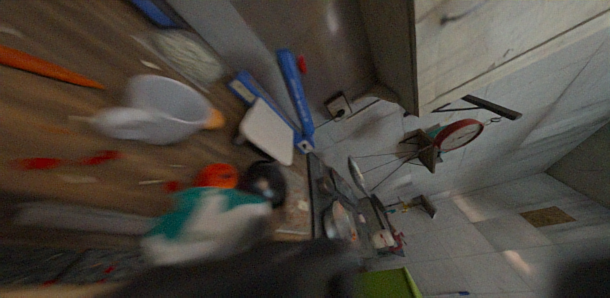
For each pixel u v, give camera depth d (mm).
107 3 261
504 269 1341
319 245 73
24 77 153
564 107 856
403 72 401
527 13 287
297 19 456
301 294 64
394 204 1856
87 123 175
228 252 167
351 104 705
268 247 77
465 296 1378
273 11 437
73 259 446
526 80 696
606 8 293
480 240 1523
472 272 1434
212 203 148
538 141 1102
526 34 315
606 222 1194
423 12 267
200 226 137
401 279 858
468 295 1371
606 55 639
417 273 1648
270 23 457
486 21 290
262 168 295
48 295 117
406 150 1029
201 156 276
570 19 301
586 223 1241
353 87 641
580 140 1146
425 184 1506
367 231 1215
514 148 1144
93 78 198
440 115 812
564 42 329
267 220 118
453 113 810
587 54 629
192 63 336
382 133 877
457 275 1477
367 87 648
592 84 750
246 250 83
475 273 1421
